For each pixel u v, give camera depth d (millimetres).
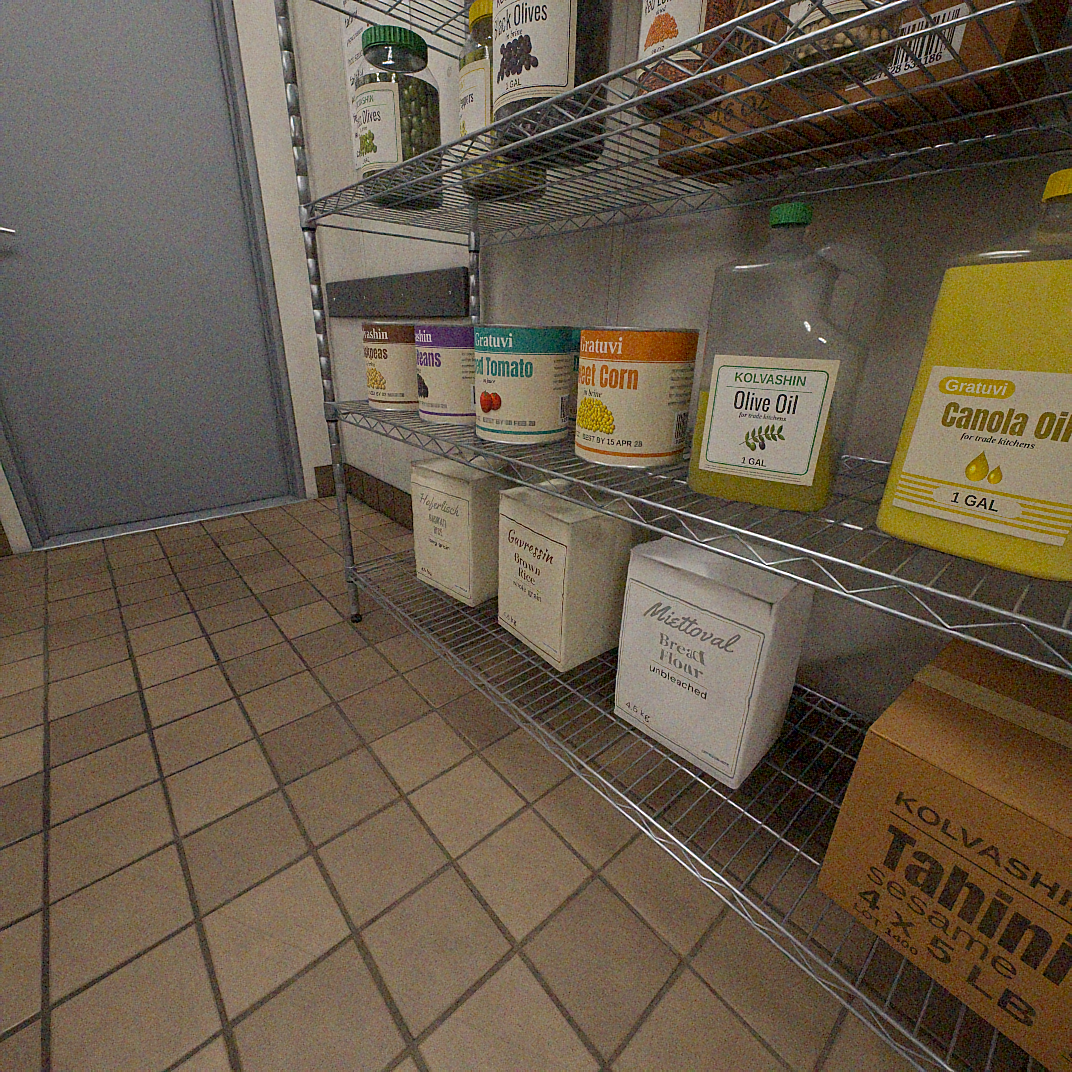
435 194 948
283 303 2111
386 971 662
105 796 895
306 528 2086
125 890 749
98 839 821
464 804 897
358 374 2145
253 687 1170
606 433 688
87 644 1309
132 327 1907
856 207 749
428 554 1246
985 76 484
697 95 525
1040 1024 452
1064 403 361
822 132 609
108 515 2023
